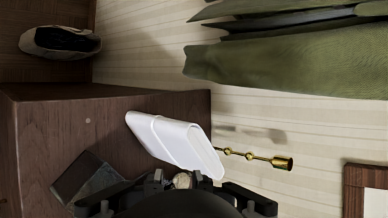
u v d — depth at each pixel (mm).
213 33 630
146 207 98
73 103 358
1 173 519
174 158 393
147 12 819
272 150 499
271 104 513
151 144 414
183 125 339
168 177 481
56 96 476
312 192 439
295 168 466
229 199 186
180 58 694
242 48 394
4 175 472
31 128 303
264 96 525
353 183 380
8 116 411
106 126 396
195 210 93
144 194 167
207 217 88
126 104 432
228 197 186
